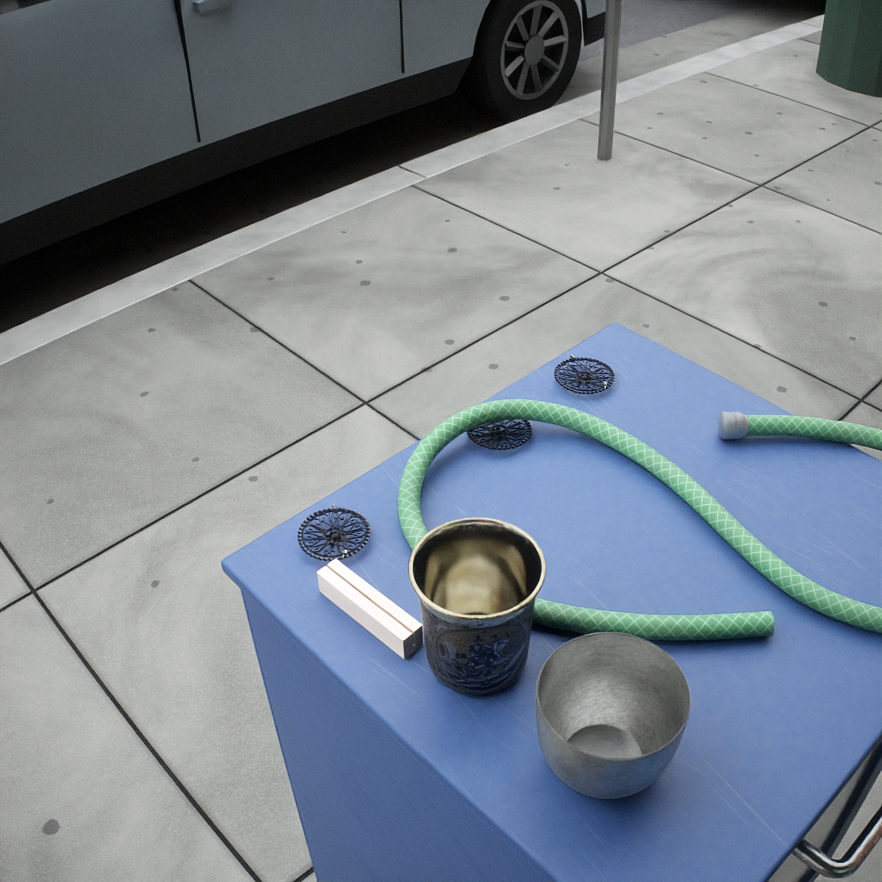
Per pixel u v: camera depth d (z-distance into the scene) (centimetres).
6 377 255.0
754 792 50.0
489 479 70.4
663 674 50.7
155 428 236.1
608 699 53.5
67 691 174.5
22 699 172.8
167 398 245.6
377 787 64.7
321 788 76.1
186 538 206.2
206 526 209.0
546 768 51.8
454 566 56.9
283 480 220.3
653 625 57.6
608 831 48.7
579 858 47.5
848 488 68.6
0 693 173.8
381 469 71.4
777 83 426.0
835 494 68.2
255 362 257.2
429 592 56.2
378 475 70.9
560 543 65.2
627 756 51.9
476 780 51.3
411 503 66.2
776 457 71.5
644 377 79.7
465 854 57.9
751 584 61.8
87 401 245.5
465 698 55.6
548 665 50.1
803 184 339.4
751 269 291.0
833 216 319.5
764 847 47.4
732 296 278.8
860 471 70.0
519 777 51.4
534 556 53.8
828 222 315.9
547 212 322.0
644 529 66.0
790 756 51.6
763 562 61.5
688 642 58.3
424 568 54.7
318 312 275.8
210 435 233.5
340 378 250.6
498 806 50.1
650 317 270.4
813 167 351.5
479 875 57.8
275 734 167.7
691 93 413.1
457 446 73.3
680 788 50.5
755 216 319.0
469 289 283.8
